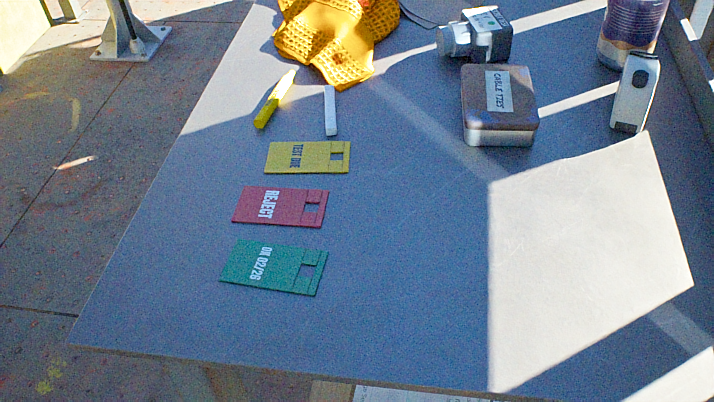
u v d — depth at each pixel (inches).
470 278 20.31
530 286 19.94
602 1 33.53
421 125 26.33
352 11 30.92
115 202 70.44
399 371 17.99
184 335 19.26
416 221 22.30
